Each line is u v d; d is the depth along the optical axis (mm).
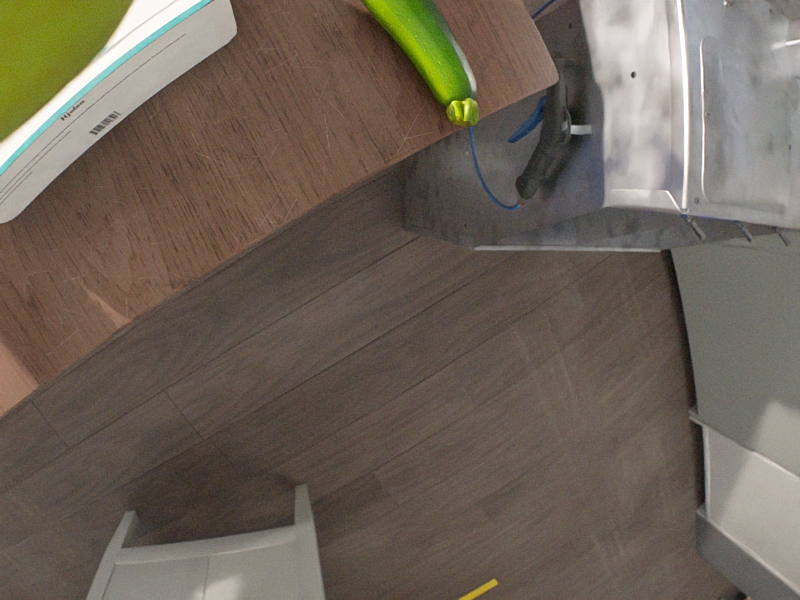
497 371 1243
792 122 294
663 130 286
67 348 282
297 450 1153
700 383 1388
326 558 1267
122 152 264
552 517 1466
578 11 361
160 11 190
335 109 293
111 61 190
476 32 302
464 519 1356
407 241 1093
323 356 1109
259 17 265
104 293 282
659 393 1458
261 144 287
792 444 984
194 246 291
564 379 1314
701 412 1451
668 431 1532
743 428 1220
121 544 922
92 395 984
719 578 2217
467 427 1264
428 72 277
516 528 1431
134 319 292
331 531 1244
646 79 294
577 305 1261
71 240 267
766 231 528
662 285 1338
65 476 1006
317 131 294
